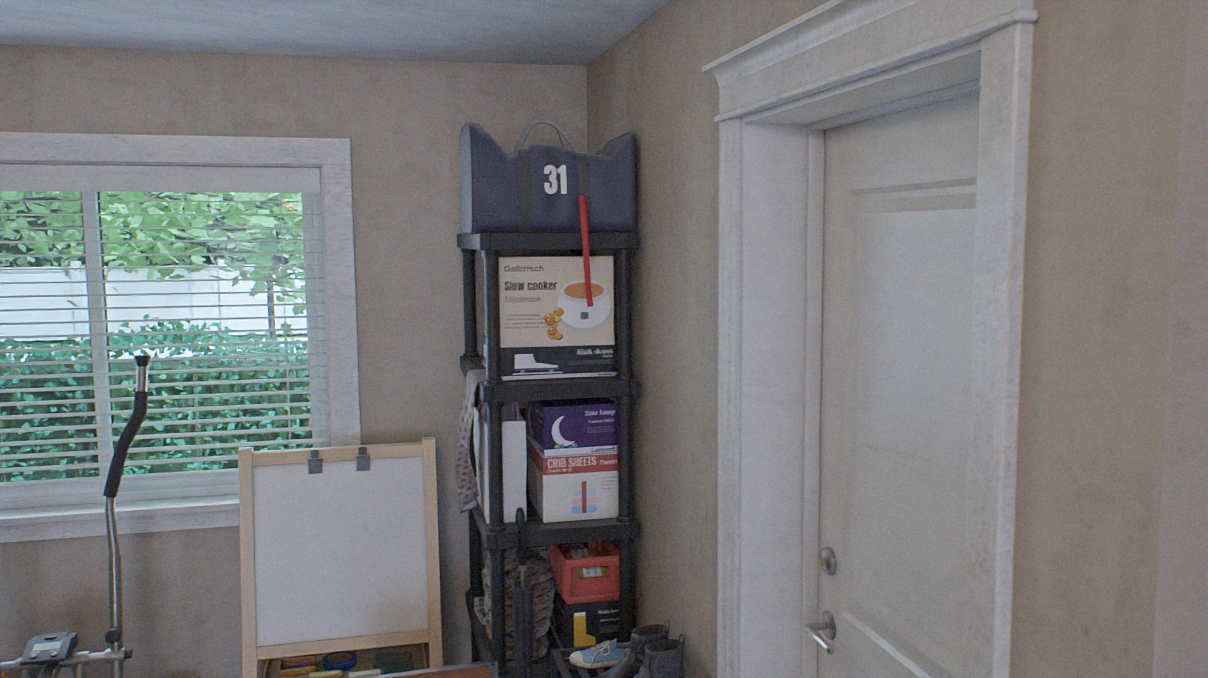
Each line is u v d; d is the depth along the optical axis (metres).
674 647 2.546
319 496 3.246
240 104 3.319
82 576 3.352
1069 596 1.154
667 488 2.744
